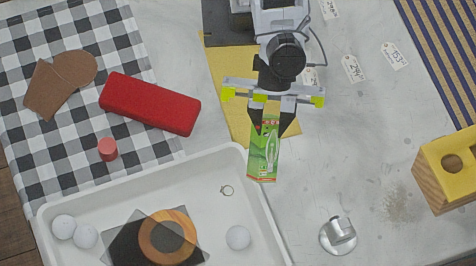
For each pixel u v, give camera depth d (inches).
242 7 85.51
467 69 87.27
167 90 84.51
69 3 88.71
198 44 87.64
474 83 86.81
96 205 79.84
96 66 86.50
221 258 79.04
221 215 80.30
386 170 83.91
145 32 87.92
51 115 84.59
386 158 84.29
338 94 86.28
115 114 85.04
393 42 88.21
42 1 88.75
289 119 74.48
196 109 84.02
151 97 84.23
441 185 79.10
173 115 83.71
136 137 84.34
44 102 84.69
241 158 79.97
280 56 68.98
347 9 89.26
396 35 88.46
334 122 85.34
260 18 69.67
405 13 89.08
